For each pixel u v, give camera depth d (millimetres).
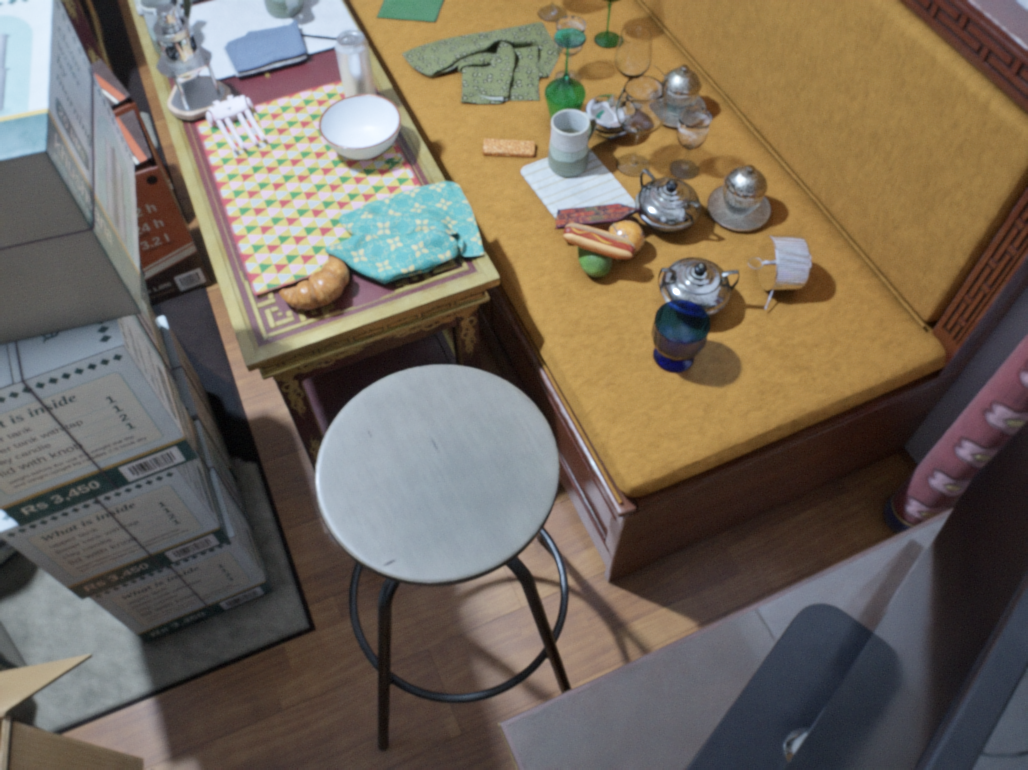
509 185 1932
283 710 1753
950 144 1474
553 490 1149
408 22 2258
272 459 2066
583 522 1908
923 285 1664
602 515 1777
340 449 1184
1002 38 1319
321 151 1760
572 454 1829
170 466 1341
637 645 1825
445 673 1794
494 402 1225
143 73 2851
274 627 1838
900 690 703
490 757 1705
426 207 1667
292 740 1721
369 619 1856
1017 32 1304
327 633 1840
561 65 2159
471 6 2296
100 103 1153
